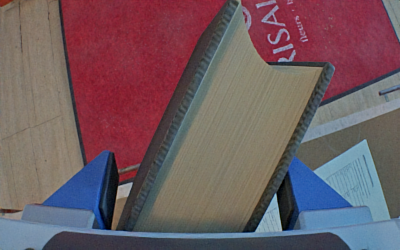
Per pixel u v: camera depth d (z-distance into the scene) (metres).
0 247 0.070
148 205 0.118
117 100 1.480
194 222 0.121
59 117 1.446
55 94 1.467
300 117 0.119
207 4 1.620
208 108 0.115
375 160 0.582
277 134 0.119
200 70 0.109
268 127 0.118
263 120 0.118
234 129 0.117
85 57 1.511
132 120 1.467
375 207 0.561
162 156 0.112
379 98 1.605
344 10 1.693
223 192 0.120
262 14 1.635
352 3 1.711
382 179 0.575
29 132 1.417
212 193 0.120
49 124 1.435
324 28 1.653
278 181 0.117
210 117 0.116
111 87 1.491
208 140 0.117
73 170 1.402
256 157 0.119
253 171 0.120
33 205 0.101
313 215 0.103
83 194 0.110
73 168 1.404
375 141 0.590
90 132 1.439
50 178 1.384
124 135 1.450
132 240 0.061
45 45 1.514
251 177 0.120
